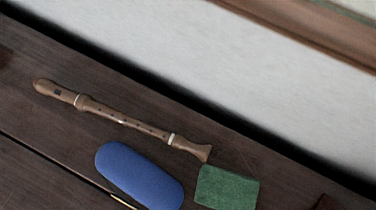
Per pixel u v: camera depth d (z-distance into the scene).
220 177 0.491
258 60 0.305
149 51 0.458
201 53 0.363
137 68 0.601
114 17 0.396
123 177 0.478
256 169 0.513
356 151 0.412
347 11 0.179
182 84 0.542
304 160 0.621
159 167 0.498
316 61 0.253
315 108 0.346
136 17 0.359
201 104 0.614
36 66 0.566
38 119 0.544
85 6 0.413
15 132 0.540
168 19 0.321
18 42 0.578
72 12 0.469
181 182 0.512
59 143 0.534
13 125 0.543
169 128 0.533
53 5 0.485
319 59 0.248
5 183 0.522
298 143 0.522
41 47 0.574
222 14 0.258
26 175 0.523
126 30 0.421
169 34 0.357
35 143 0.535
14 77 0.563
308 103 0.342
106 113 0.516
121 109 0.543
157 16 0.327
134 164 0.484
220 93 0.477
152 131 0.507
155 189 0.473
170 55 0.426
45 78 0.535
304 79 0.294
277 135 0.543
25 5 0.578
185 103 0.685
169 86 0.607
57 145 0.533
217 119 0.673
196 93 0.552
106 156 0.488
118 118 0.514
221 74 0.395
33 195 0.516
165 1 0.287
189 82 0.507
